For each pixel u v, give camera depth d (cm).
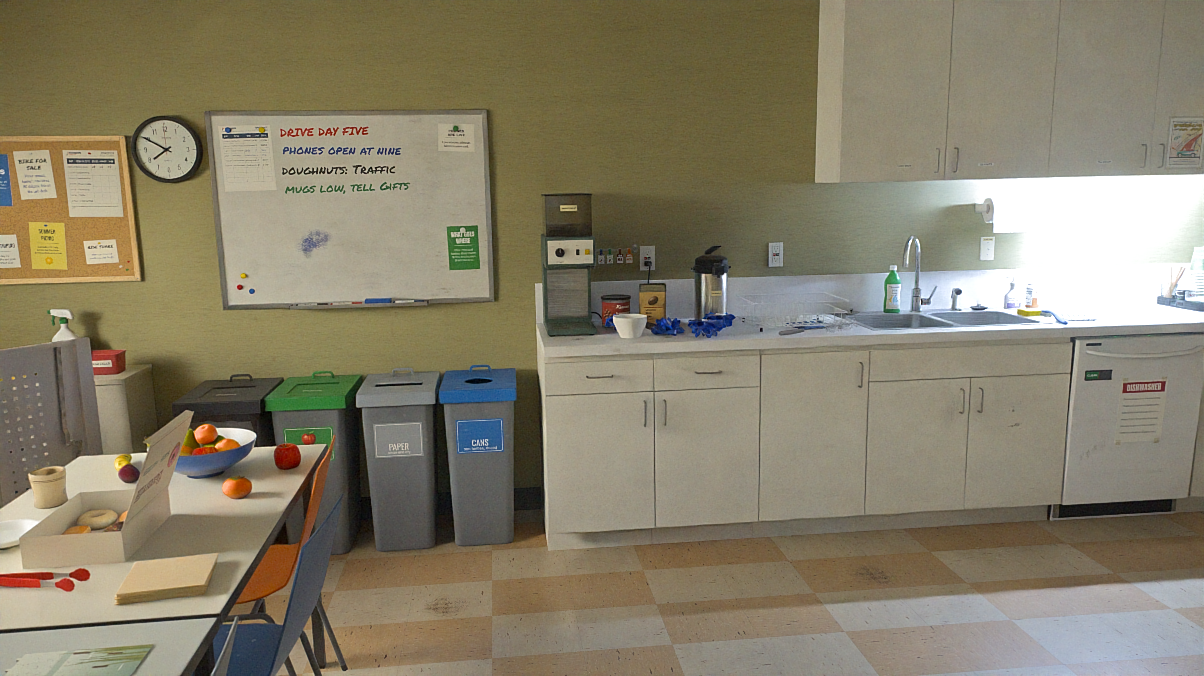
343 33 397.9
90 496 232.1
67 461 370.0
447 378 408.2
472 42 404.9
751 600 345.1
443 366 428.2
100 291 404.4
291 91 399.5
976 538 400.6
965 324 441.6
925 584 356.5
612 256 421.6
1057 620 326.8
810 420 388.3
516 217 420.3
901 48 397.3
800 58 423.2
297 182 405.2
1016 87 406.3
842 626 324.3
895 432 393.9
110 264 401.9
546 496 392.6
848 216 438.9
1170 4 408.1
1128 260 460.0
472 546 400.7
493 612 339.1
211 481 261.1
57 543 203.5
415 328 423.6
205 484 258.6
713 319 395.4
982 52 401.8
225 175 401.0
